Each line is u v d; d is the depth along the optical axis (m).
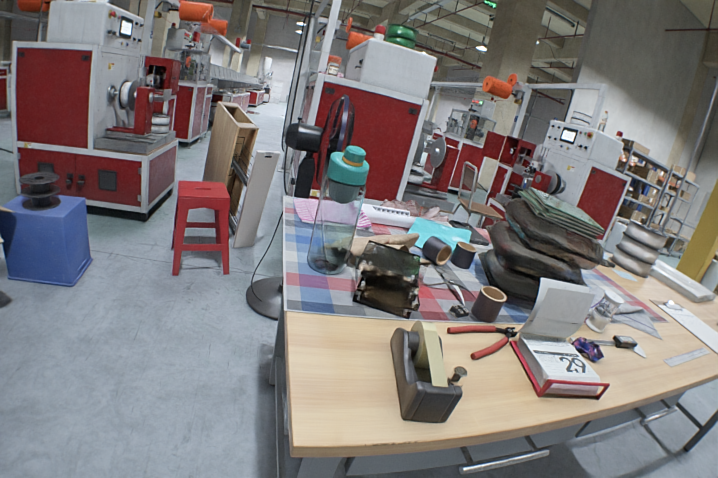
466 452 0.413
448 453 0.429
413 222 0.991
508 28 5.588
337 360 0.438
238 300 1.704
